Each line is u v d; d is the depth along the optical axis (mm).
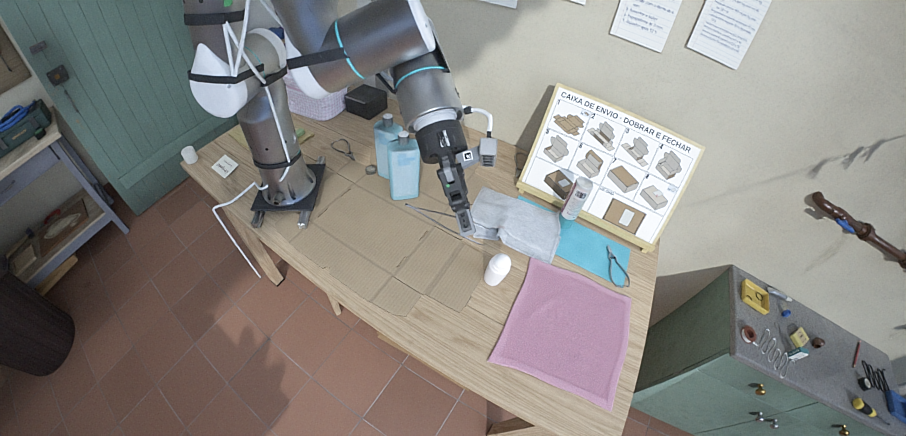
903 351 468
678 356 883
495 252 764
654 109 724
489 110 1039
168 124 1755
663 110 710
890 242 421
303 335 1393
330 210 825
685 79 628
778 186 601
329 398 1209
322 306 1505
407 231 792
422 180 918
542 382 555
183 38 1582
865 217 454
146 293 1423
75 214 1437
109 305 1329
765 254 718
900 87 291
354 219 809
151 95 1564
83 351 1119
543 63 831
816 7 346
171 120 1763
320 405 1184
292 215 807
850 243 509
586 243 788
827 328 617
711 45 538
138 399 1043
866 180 421
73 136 1470
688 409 901
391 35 382
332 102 1088
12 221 1207
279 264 1647
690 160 674
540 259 748
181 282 1503
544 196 868
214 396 1137
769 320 663
